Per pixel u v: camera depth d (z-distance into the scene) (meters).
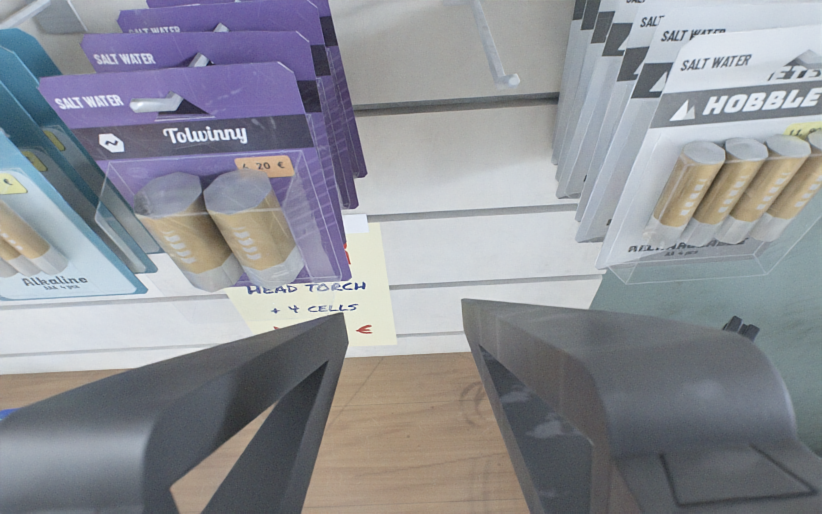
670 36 0.152
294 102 0.147
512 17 0.239
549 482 0.074
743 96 0.151
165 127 0.153
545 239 0.384
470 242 0.385
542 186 0.336
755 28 0.150
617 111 0.195
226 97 0.145
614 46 0.190
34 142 0.174
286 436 0.088
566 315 0.074
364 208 0.349
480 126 0.292
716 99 0.151
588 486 0.073
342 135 0.226
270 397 0.074
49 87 0.141
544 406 0.088
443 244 0.386
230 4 0.176
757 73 0.144
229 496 0.079
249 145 0.160
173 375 0.062
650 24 0.166
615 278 0.485
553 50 0.254
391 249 0.389
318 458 0.477
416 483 0.456
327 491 0.455
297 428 0.090
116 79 0.139
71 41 0.242
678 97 0.150
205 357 0.073
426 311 0.472
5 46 0.172
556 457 0.078
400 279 0.425
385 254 0.395
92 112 0.148
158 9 0.177
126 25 0.182
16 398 0.542
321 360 0.101
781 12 0.146
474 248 0.391
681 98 0.150
